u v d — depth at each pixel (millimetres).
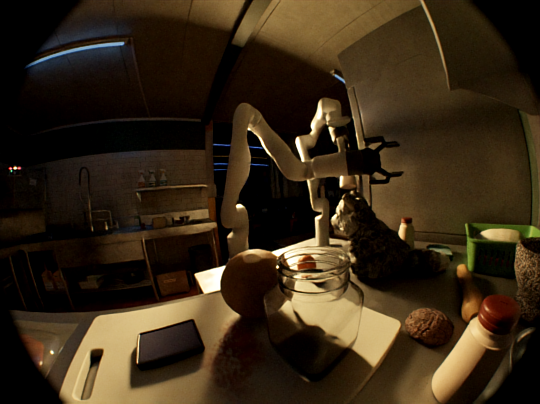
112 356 98
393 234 319
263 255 241
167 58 966
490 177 269
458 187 381
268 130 555
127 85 1082
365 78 617
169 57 963
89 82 754
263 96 1918
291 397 92
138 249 1367
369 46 533
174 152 2113
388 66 499
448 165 403
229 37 919
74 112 978
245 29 801
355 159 397
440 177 438
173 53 933
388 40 442
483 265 176
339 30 857
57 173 1086
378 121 624
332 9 656
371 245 328
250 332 188
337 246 1001
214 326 198
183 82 1364
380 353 121
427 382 68
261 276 206
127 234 1287
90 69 628
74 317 137
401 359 111
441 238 447
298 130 3187
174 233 1603
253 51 1123
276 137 522
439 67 317
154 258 1961
